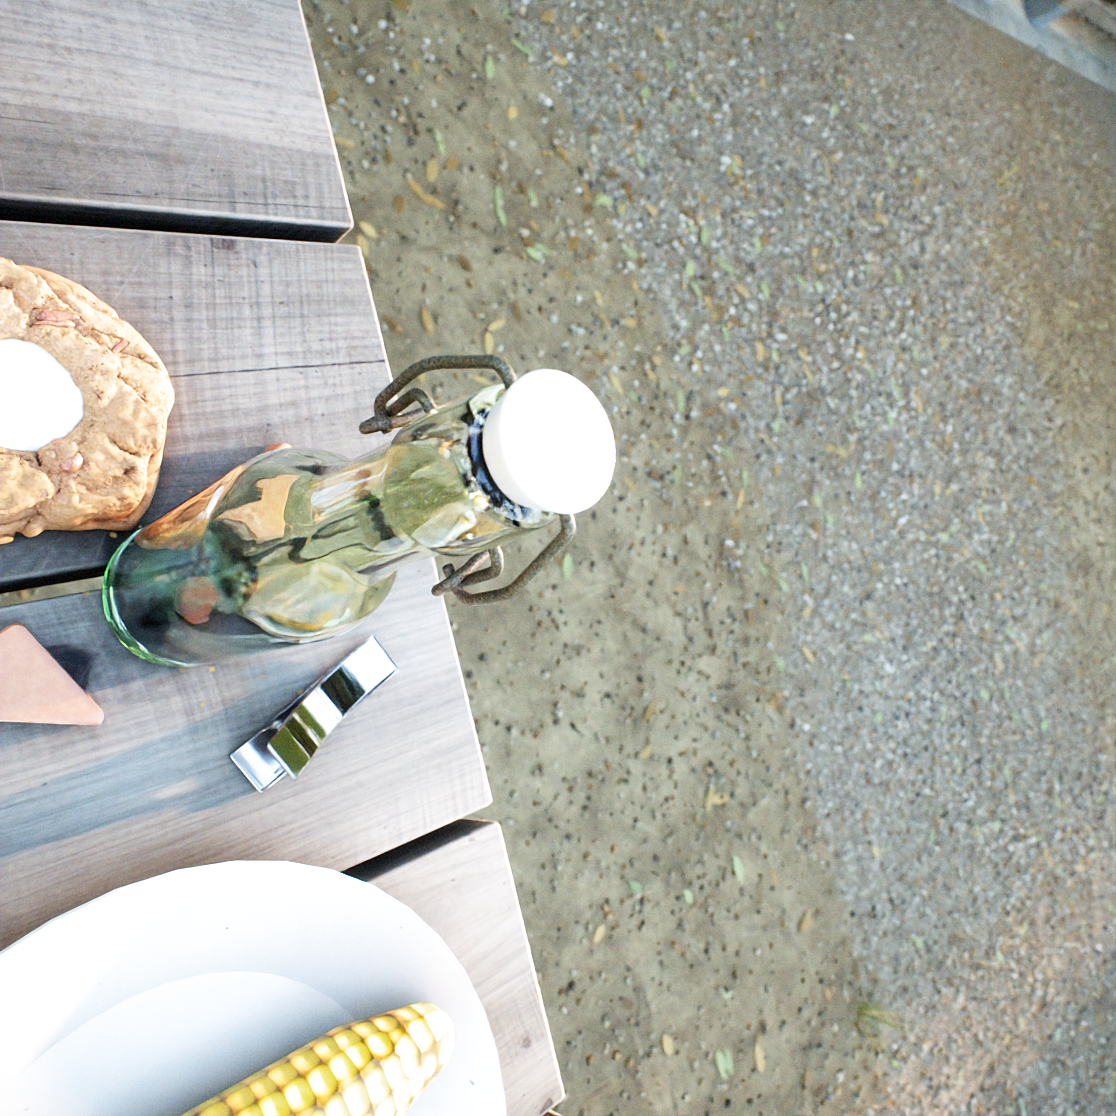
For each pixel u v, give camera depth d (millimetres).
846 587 1979
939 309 2532
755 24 2152
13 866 299
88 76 362
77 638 324
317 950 349
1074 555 2847
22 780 305
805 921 1686
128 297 357
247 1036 333
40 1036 290
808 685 1825
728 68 2043
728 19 2074
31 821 305
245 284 390
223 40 404
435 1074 340
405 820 394
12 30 346
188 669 347
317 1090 308
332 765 377
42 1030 290
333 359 412
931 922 1958
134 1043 309
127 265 359
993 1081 2009
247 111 406
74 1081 296
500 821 1291
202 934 322
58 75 355
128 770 327
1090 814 2588
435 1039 341
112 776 323
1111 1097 2360
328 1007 354
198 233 400
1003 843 2224
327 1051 321
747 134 2045
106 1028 304
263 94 413
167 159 377
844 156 2327
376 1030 333
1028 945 2218
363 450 413
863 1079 1716
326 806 372
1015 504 2621
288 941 343
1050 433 2889
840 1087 1670
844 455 2066
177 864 332
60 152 350
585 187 1654
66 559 326
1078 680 2688
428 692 413
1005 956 2137
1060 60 3688
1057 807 2449
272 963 341
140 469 330
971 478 2466
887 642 2047
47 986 288
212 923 324
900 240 2444
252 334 388
